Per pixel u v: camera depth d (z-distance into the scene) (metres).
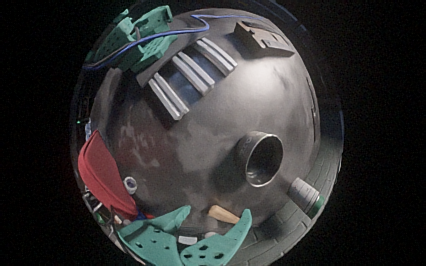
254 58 0.120
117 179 0.078
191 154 0.133
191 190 0.138
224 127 0.130
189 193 0.139
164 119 0.128
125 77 0.117
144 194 0.140
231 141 0.132
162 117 0.128
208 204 0.142
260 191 0.142
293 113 0.130
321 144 0.147
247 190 0.141
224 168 0.135
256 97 0.127
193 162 0.134
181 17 0.104
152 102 0.126
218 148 0.133
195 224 0.149
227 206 0.143
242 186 0.139
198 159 0.134
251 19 0.102
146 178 0.136
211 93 0.126
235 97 0.127
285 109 0.129
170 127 0.129
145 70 0.095
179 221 0.060
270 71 0.122
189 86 0.125
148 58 0.081
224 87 0.126
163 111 0.127
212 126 0.130
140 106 0.125
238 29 0.095
